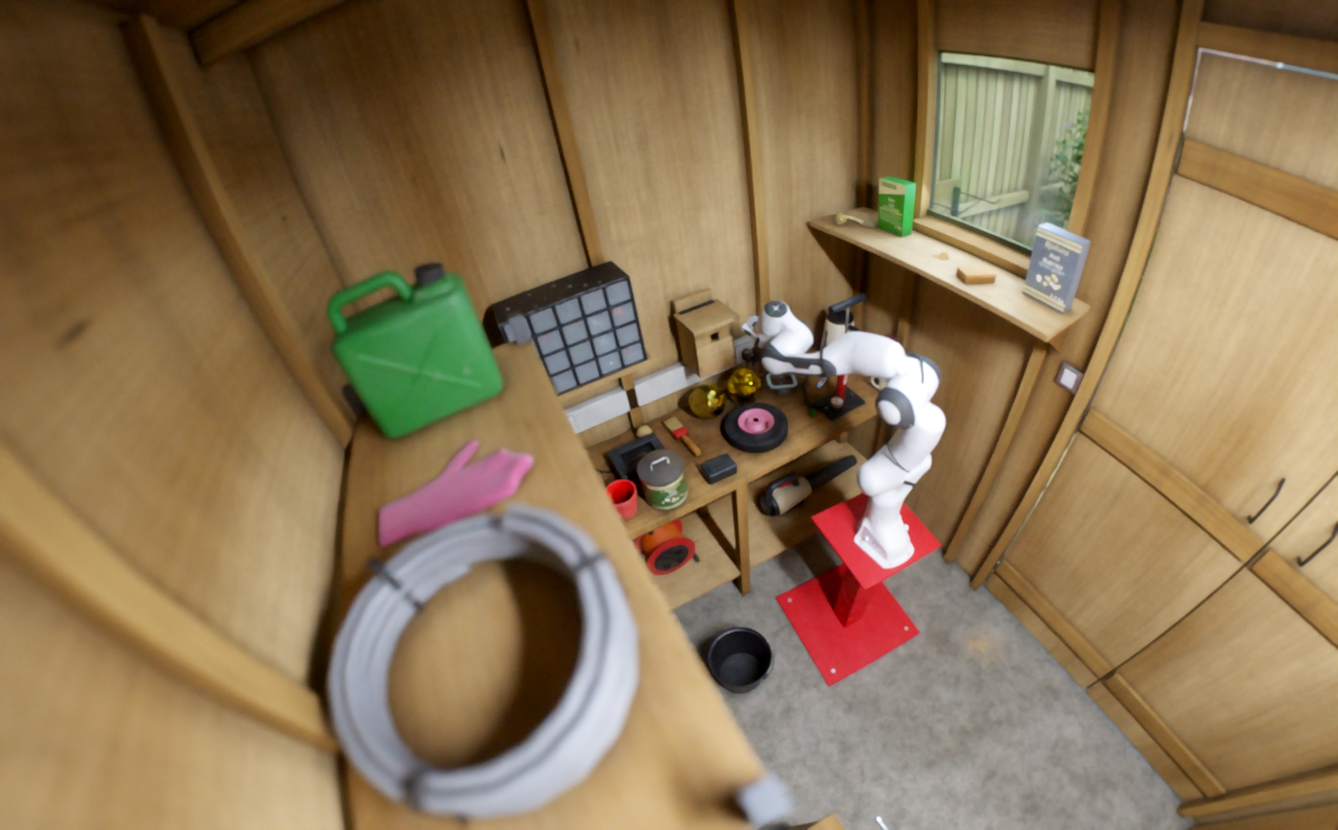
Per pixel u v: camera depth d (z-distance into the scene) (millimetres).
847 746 1589
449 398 770
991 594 1919
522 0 954
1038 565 1576
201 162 465
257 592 417
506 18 968
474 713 410
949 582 2026
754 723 1743
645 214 1467
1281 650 619
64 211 235
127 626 205
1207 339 756
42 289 209
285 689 347
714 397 1781
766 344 1461
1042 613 1583
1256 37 368
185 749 220
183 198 458
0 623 121
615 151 1309
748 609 2155
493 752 378
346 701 356
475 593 522
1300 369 534
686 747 366
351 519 642
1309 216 424
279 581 469
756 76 1329
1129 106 716
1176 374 871
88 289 267
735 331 1903
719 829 307
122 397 297
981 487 1738
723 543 2212
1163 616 1029
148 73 351
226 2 455
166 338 387
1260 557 685
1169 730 991
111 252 304
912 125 1395
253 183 707
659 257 1577
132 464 291
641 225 1483
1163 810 934
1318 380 496
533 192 1280
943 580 2042
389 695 428
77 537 185
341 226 1086
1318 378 496
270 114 837
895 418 1070
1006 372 1477
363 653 415
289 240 847
